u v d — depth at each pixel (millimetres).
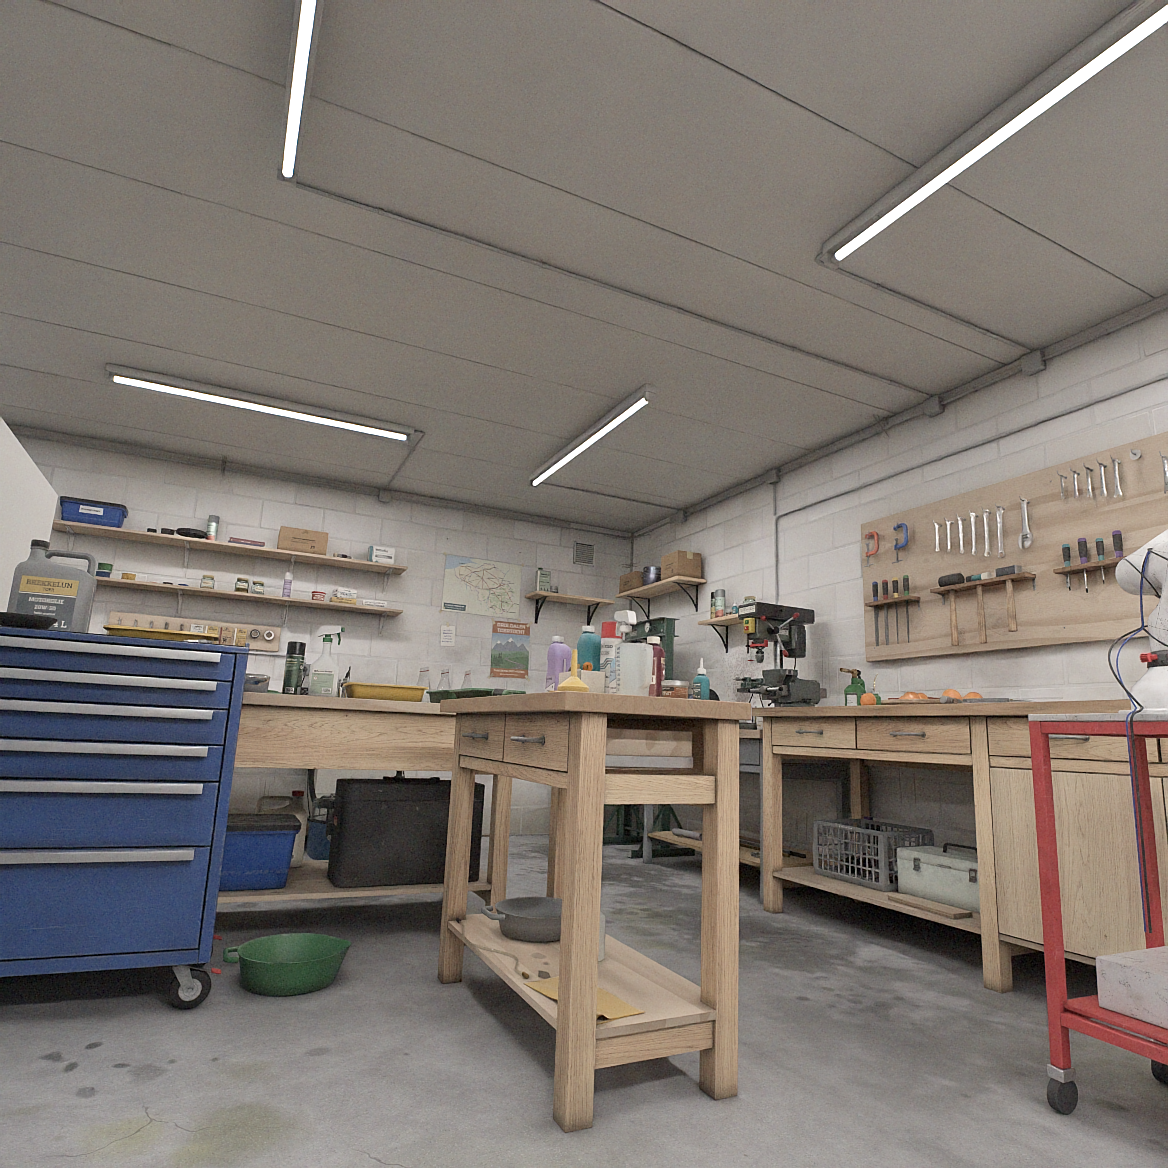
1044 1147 1355
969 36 1693
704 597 5059
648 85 1875
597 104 1940
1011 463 3100
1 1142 1223
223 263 2691
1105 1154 1332
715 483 4851
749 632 3820
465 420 4016
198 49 1810
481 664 5352
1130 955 1538
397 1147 1289
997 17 1642
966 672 3171
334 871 2571
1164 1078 1610
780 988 2218
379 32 1753
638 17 1691
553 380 3514
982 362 3167
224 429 4269
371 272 2719
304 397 3804
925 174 2078
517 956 1865
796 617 3810
